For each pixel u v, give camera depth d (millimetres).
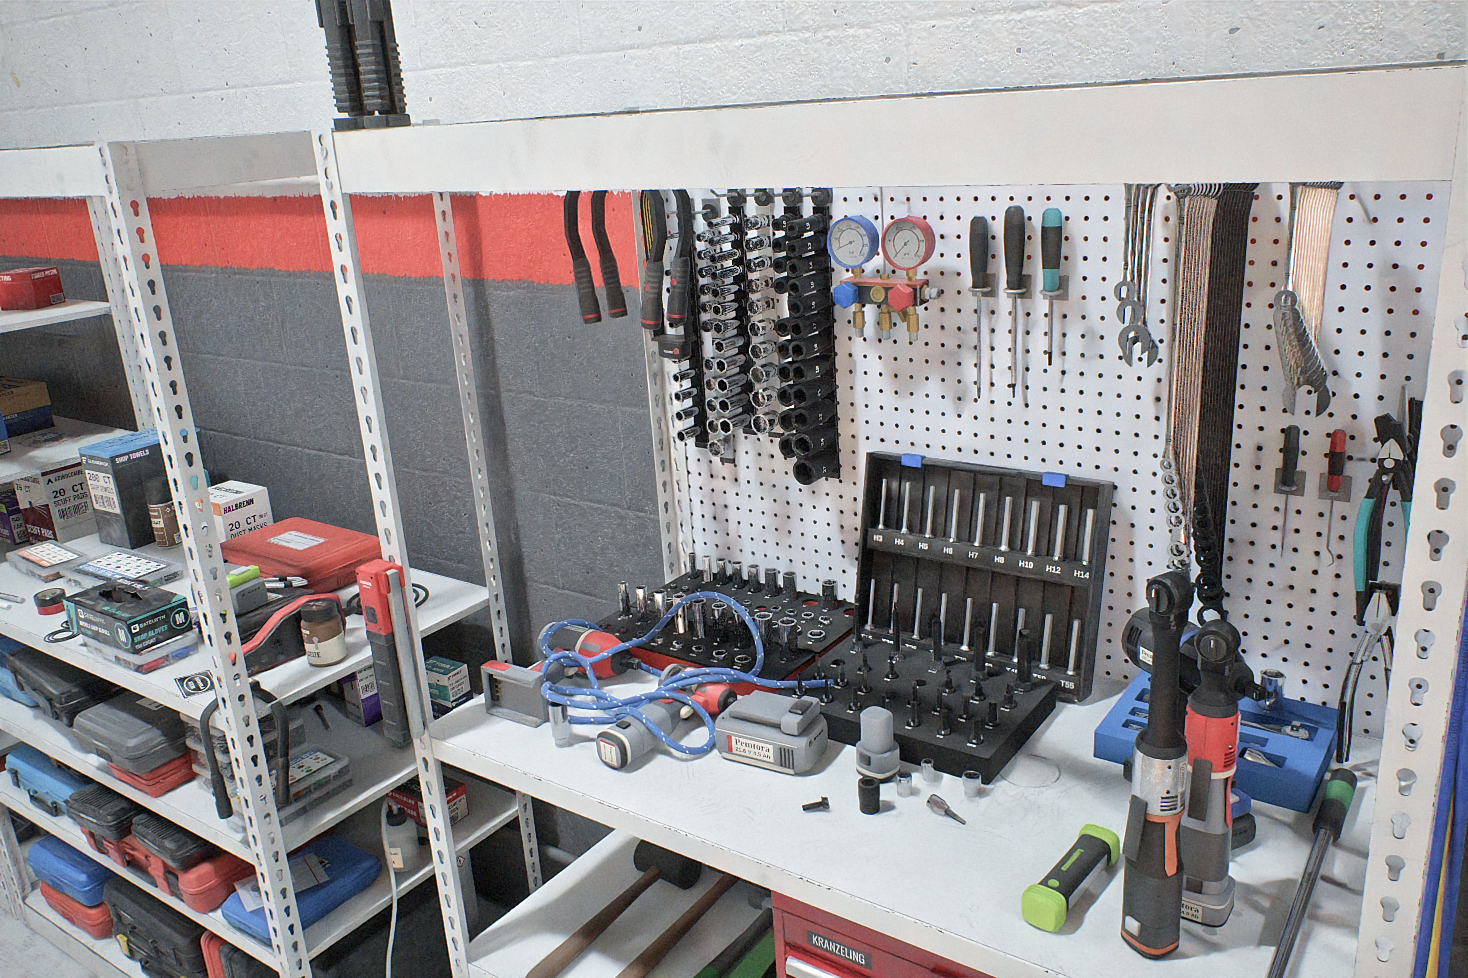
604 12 1946
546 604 2472
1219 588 1505
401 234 2397
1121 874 1273
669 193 1892
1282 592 1513
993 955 1174
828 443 1809
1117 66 1508
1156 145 864
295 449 2846
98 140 2819
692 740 1595
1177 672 1067
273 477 2938
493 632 2426
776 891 1384
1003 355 1640
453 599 2405
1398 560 1422
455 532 2579
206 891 2259
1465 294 777
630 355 2133
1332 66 1371
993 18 1581
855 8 1690
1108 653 1680
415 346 2474
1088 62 1527
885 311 1665
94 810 2348
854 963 1344
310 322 2662
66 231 3177
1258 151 826
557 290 2191
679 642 1794
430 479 2576
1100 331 1551
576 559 2377
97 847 2478
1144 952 1147
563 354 2230
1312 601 1495
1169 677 1066
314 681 2091
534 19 2035
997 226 1591
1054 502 1645
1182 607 1038
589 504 2308
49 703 2379
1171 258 1472
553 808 2666
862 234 1638
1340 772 1376
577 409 2251
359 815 2572
